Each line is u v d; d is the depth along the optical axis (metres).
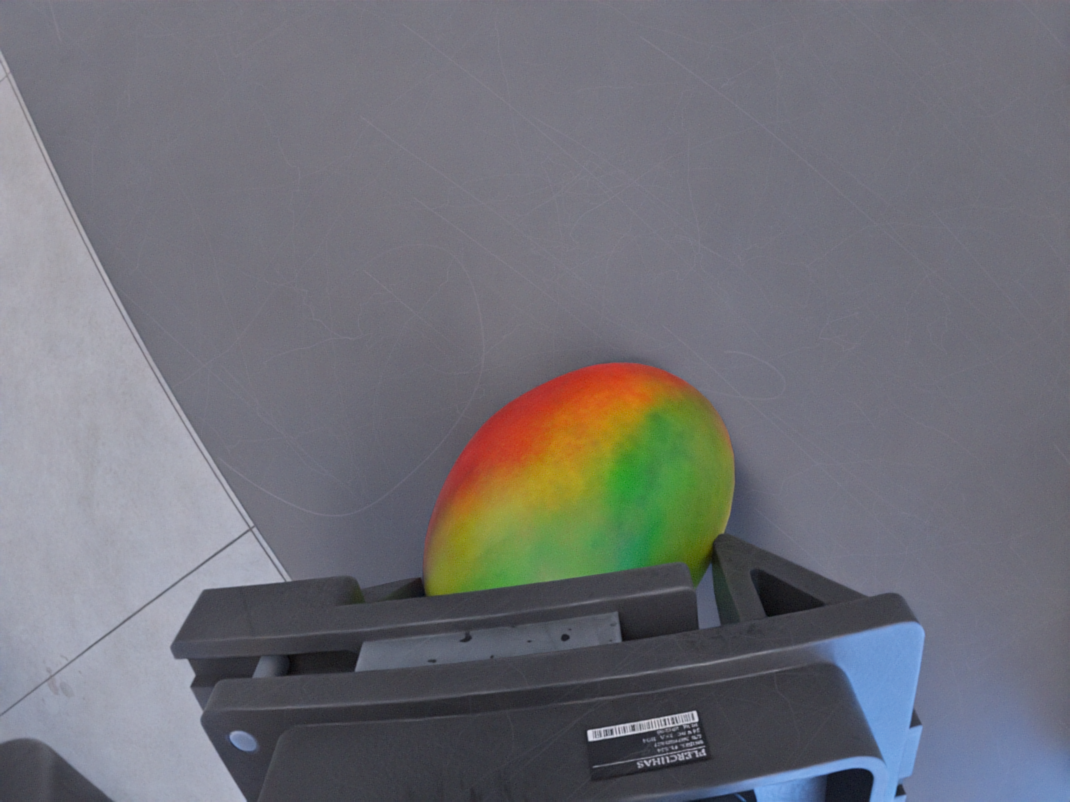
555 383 0.184
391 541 0.233
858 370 0.224
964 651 0.226
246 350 0.232
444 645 0.115
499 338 0.229
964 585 0.225
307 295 0.231
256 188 0.230
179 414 1.056
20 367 1.067
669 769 0.087
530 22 0.224
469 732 0.099
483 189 0.227
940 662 0.226
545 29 0.224
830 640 0.097
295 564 0.235
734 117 0.222
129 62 0.230
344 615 0.122
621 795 0.085
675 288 0.226
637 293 0.226
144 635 1.075
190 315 0.233
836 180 0.222
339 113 0.228
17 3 0.232
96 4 0.230
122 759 1.090
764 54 0.221
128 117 0.231
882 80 0.219
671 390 0.176
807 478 0.226
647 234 0.225
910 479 0.225
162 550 1.067
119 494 1.067
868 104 0.220
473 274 0.228
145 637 1.075
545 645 0.111
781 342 0.225
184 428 1.056
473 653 0.112
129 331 1.054
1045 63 0.215
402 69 0.226
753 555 0.161
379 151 0.228
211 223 0.231
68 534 1.075
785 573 0.153
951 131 0.219
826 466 0.226
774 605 0.156
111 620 1.078
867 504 0.226
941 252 0.221
